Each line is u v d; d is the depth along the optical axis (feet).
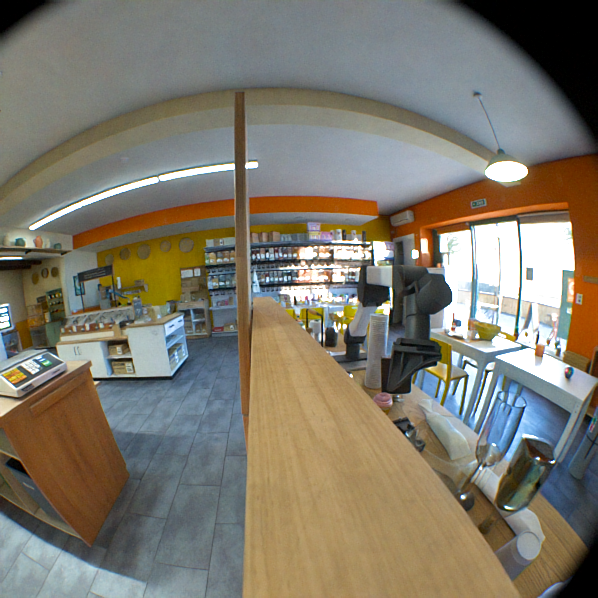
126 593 1.688
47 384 2.633
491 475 0.748
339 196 13.174
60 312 18.740
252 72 3.157
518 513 0.402
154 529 3.082
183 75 2.974
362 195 12.538
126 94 3.097
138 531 2.974
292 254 16.044
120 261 17.637
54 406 2.671
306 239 16.147
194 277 18.047
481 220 7.873
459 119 3.003
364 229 16.891
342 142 6.597
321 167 9.100
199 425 6.581
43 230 10.436
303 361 1.035
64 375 3.015
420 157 6.345
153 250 17.465
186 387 9.248
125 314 10.451
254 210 13.710
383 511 0.284
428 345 1.129
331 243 16.653
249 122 4.816
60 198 7.549
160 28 1.268
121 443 5.591
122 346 9.895
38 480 1.936
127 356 9.613
